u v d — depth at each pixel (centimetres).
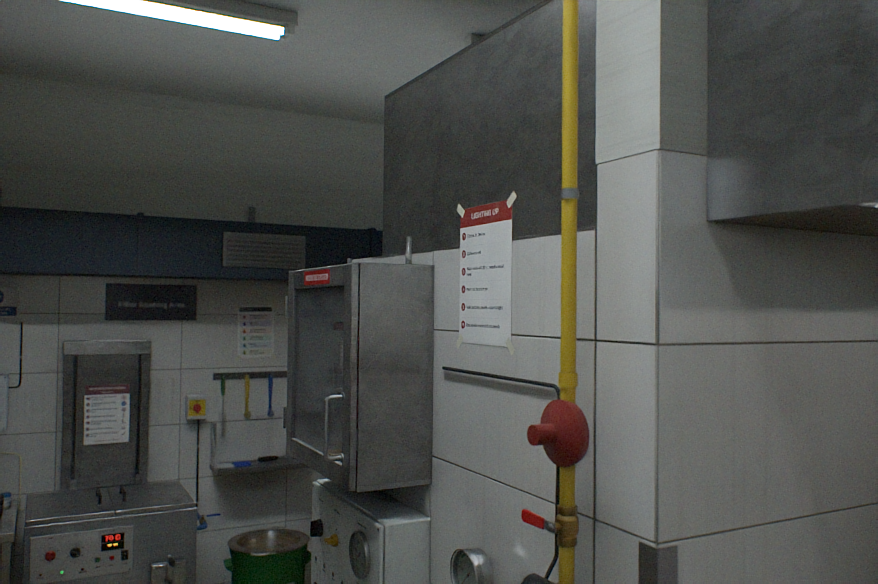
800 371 129.1
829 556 132.0
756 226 124.5
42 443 378.1
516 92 176.9
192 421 412.6
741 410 122.1
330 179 452.6
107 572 328.1
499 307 153.3
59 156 383.8
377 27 306.6
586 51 154.2
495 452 153.7
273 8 287.1
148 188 403.8
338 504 196.2
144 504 342.0
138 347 388.0
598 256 126.5
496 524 152.8
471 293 163.4
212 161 419.9
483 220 159.6
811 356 130.6
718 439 119.5
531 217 170.3
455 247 170.5
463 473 165.0
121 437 383.8
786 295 127.7
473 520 160.8
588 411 128.0
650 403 115.1
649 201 116.2
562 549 122.6
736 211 113.8
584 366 129.2
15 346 373.3
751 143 111.7
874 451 138.6
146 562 336.0
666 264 114.8
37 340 377.9
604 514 123.8
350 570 187.8
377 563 173.1
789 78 106.2
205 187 417.9
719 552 119.2
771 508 125.1
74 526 322.6
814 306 131.2
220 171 421.9
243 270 395.3
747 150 112.3
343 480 171.5
